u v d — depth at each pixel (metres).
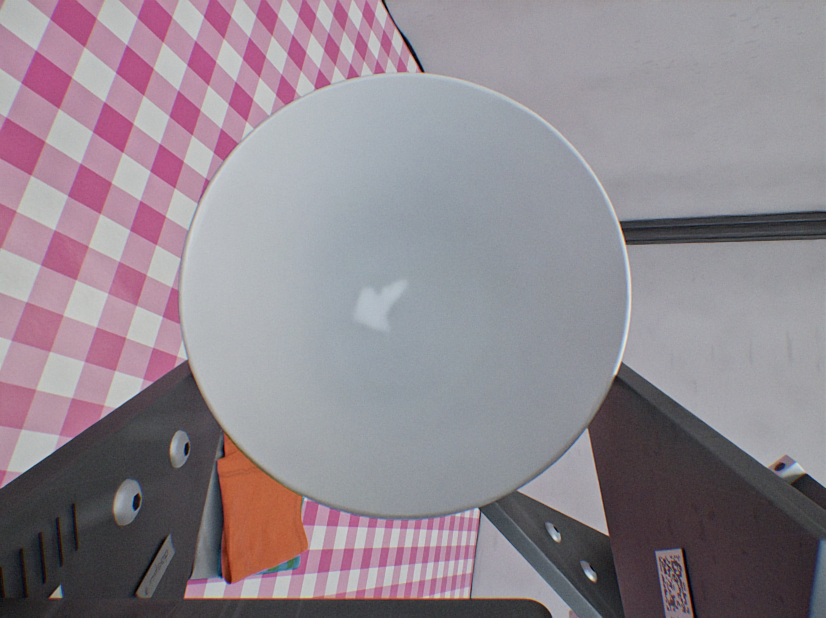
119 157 0.336
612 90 0.695
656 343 0.921
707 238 0.926
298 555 0.480
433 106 0.116
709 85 0.665
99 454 0.072
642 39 0.613
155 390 0.093
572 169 0.112
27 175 0.290
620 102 0.716
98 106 0.324
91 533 0.070
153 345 0.360
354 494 0.103
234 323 0.114
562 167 0.113
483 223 0.137
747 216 0.910
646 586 0.090
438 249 0.153
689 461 0.077
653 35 0.606
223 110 0.410
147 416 0.085
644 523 0.091
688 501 0.077
